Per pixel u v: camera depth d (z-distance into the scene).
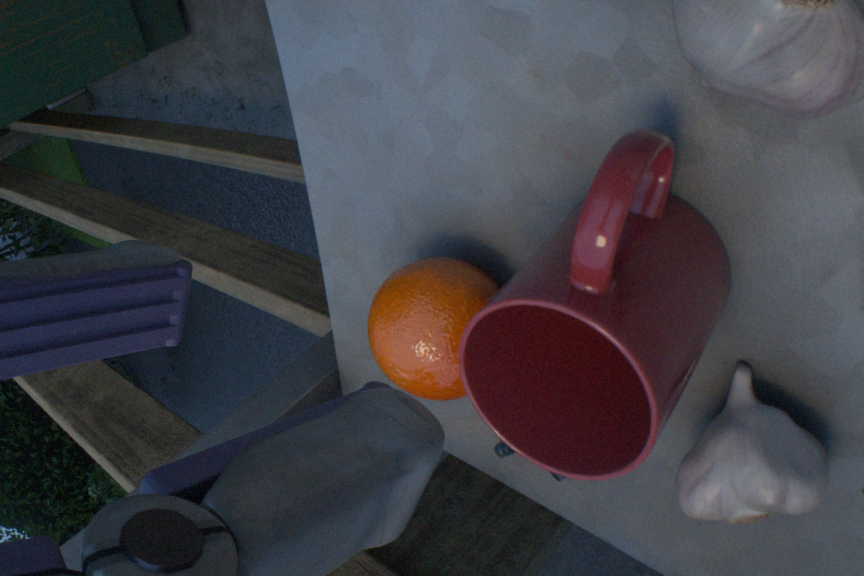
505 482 0.387
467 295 0.269
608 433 0.207
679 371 0.163
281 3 0.296
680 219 0.183
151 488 0.052
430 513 0.497
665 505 0.274
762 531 0.223
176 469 0.053
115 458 0.614
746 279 0.181
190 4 1.384
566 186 0.232
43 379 0.754
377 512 0.060
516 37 0.208
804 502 0.161
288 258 0.788
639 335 0.158
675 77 0.165
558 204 0.241
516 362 0.239
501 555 0.445
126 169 2.225
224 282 0.818
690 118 0.169
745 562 0.239
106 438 0.640
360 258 0.381
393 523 0.065
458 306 0.268
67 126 1.625
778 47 0.102
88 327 0.092
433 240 0.320
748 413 0.187
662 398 0.158
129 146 1.413
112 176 2.355
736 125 0.155
